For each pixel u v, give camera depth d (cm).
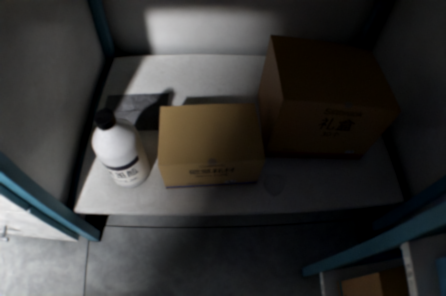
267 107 58.5
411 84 60.2
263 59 80.2
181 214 55.0
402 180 65.8
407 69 61.1
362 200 58.2
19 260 61.4
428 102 54.3
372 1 66.1
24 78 37.9
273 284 65.4
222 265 67.3
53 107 49.1
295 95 45.8
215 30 77.4
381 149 66.1
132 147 46.0
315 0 67.8
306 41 54.8
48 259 63.1
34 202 39.9
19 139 37.8
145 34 76.6
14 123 36.2
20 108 37.6
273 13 72.4
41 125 44.8
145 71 74.5
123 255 66.4
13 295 55.9
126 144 44.8
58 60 49.2
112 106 67.3
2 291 55.8
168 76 73.8
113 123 41.9
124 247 67.5
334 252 70.3
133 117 65.8
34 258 62.5
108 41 71.9
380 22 70.1
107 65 78.3
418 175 59.1
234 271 66.6
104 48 73.9
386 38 68.5
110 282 62.4
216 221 73.3
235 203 56.3
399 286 37.2
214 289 64.0
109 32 71.3
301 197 57.8
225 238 71.0
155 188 56.7
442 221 22.5
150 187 56.7
